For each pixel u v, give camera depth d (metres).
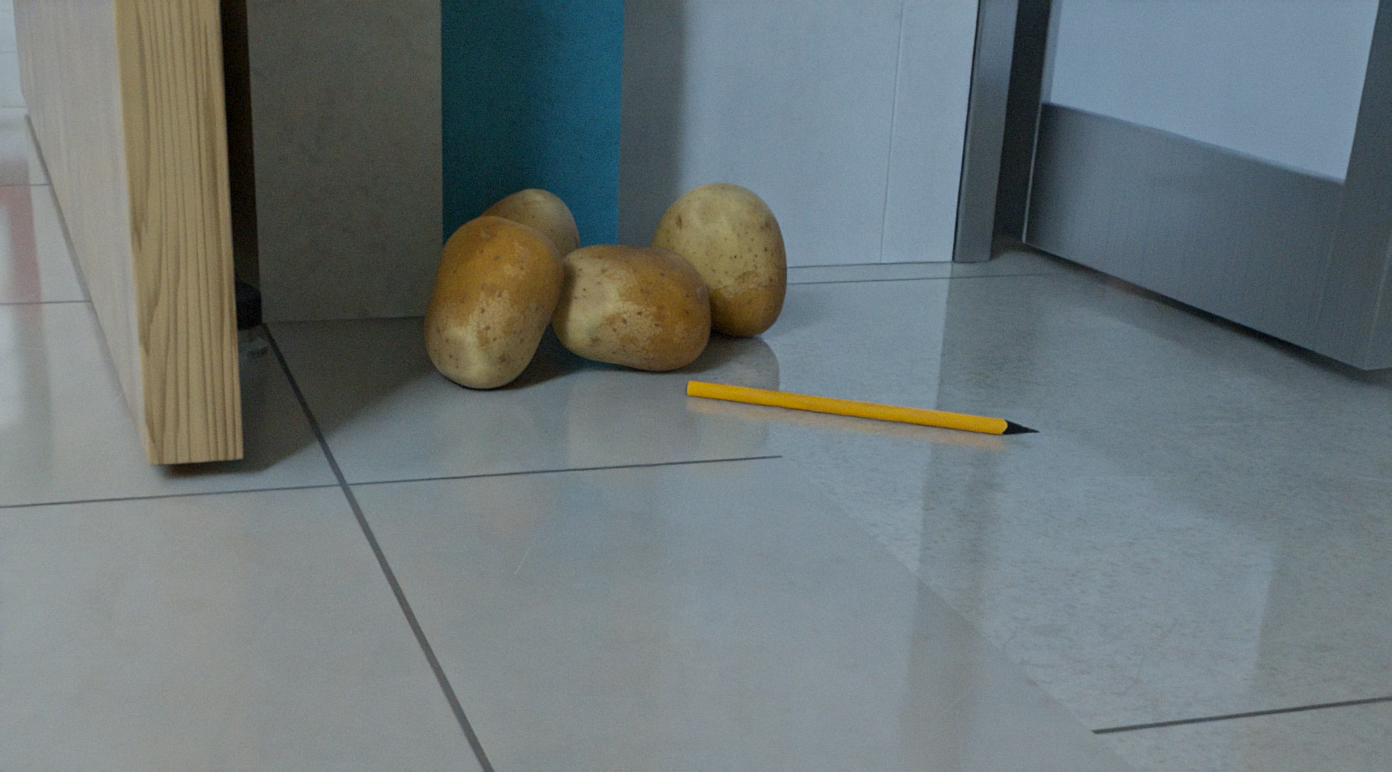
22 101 1.687
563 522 0.815
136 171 0.779
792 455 0.906
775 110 1.197
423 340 1.057
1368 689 0.696
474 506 0.828
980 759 0.634
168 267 0.798
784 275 1.070
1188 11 1.120
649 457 0.895
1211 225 1.118
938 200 1.255
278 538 0.786
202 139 0.782
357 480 0.851
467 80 1.055
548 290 0.957
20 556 0.758
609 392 0.984
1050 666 0.703
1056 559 0.799
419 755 0.621
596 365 1.027
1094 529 0.833
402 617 0.719
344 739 0.629
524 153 1.081
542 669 0.683
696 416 0.954
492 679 0.674
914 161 1.239
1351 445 0.954
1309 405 1.012
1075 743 0.648
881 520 0.832
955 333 1.114
